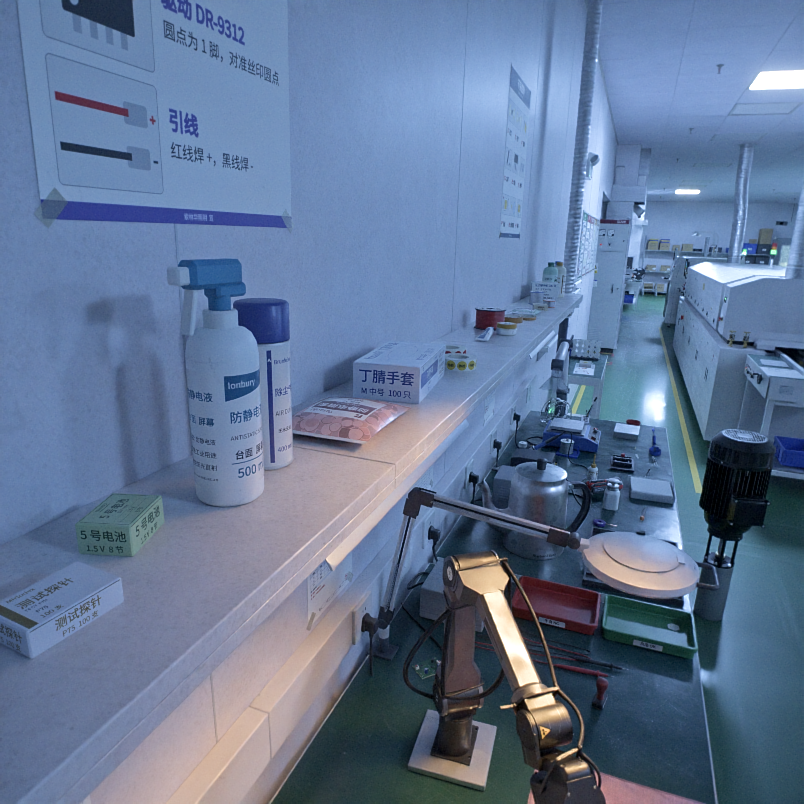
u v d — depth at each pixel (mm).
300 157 895
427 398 1041
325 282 1018
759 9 3661
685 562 1096
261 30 766
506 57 1989
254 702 961
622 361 8813
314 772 1084
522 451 2506
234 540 543
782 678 2400
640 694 1296
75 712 343
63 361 559
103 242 584
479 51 1689
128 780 712
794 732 2128
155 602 449
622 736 1183
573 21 3309
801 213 4716
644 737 1181
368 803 1027
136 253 625
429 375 1067
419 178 1372
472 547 1904
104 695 356
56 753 315
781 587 3054
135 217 616
